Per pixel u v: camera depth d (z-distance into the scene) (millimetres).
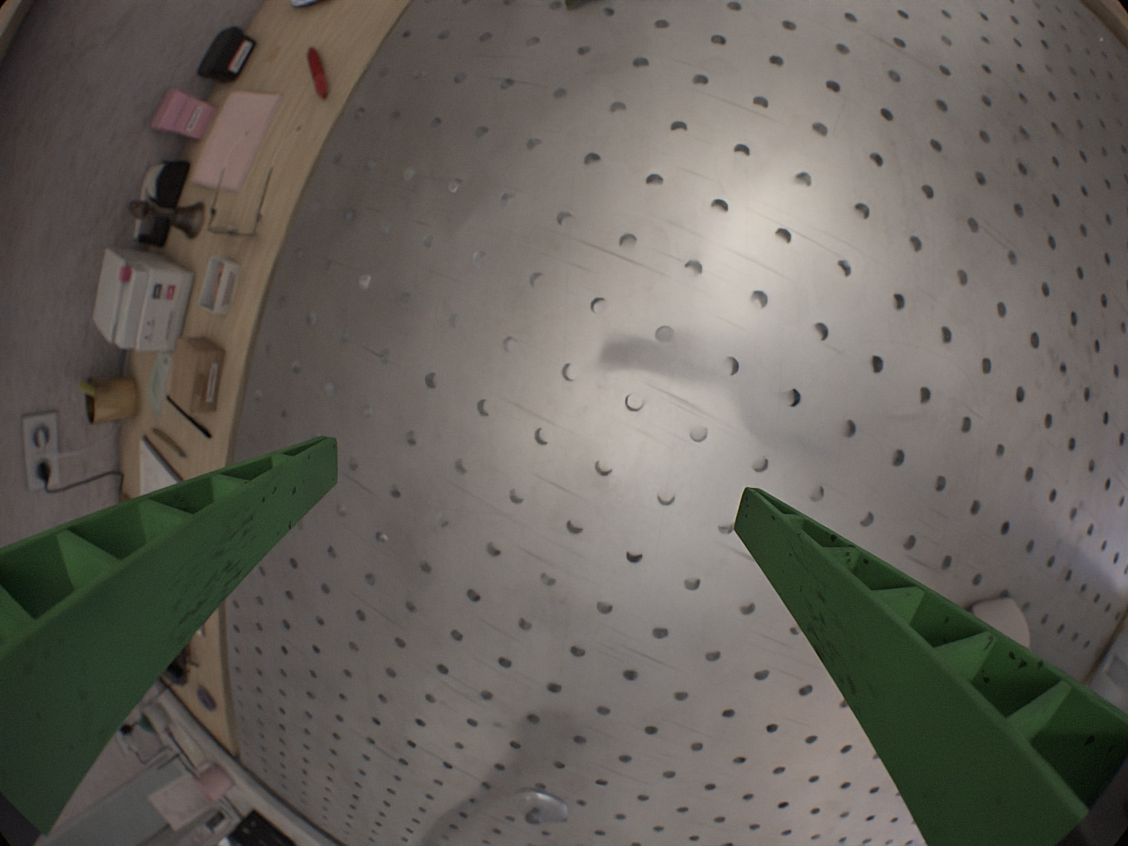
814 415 289
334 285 372
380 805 472
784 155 270
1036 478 236
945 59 205
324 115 402
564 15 291
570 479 338
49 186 271
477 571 367
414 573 384
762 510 92
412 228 347
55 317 382
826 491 292
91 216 379
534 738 379
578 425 332
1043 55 148
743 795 333
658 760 350
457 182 342
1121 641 168
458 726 400
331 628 426
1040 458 233
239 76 438
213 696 628
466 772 410
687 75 277
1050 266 209
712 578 320
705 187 289
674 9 268
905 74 224
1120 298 176
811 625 65
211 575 51
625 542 333
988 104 204
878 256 262
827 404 286
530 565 354
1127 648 152
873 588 64
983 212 227
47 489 398
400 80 335
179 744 730
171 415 526
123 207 434
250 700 516
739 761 333
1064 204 190
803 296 282
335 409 385
